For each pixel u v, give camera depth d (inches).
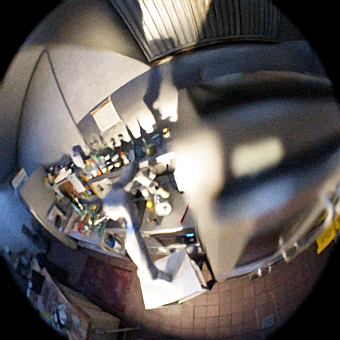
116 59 31.74
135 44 21.36
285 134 4.20
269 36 14.75
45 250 93.62
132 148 53.07
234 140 5.07
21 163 83.02
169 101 40.12
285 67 21.12
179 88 37.04
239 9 11.13
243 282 35.57
